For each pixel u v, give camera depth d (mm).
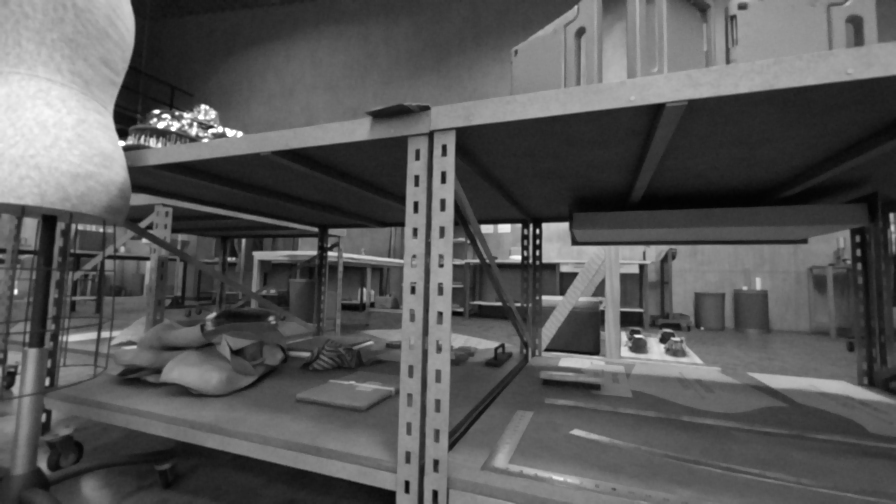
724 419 1003
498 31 7028
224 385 1093
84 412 1044
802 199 1332
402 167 1063
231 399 1068
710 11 820
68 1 807
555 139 827
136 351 1181
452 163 717
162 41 10265
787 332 5190
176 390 1138
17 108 753
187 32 9950
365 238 7632
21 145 737
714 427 944
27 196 737
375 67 7883
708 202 1416
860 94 605
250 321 2372
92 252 5386
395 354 1723
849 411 1088
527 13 6867
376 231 7559
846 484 684
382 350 1844
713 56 811
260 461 1246
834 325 4652
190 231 2641
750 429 937
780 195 1162
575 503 607
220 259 3049
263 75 8925
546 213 1724
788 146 836
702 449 816
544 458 757
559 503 615
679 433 901
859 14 766
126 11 975
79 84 851
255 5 9173
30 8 771
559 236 6366
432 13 7527
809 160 924
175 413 951
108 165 885
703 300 5308
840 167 881
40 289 853
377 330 4373
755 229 1251
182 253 1512
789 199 1337
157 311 1561
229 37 9407
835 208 1132
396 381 1219
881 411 1095
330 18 8383
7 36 771
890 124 712
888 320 1391
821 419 1020
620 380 1367
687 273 5699
